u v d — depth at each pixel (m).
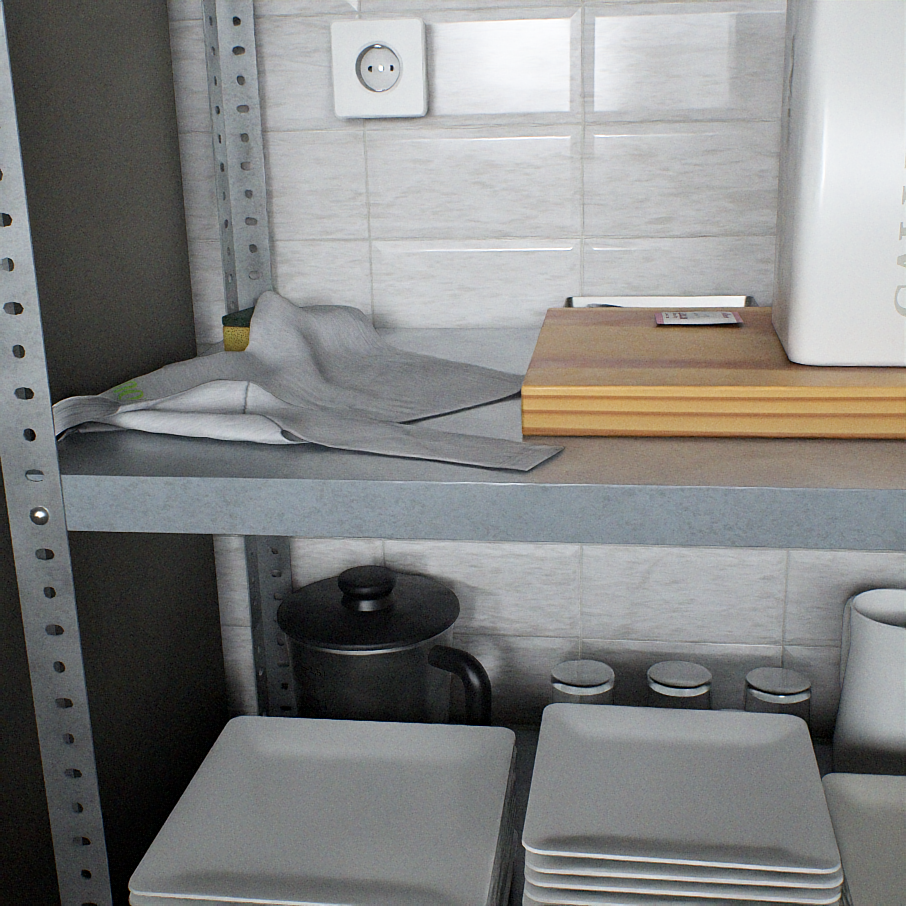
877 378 0.787
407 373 0.981
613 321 0.998
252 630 1.256
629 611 1.259
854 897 0.798
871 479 0.700
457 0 1.115
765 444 0.773
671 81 1.108
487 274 1.181
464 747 1.037
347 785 0.994
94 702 0.967
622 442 0.785
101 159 0.965
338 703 1.120
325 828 0.937
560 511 0.713
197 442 0.812
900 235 0.787
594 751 0.928
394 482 0.723
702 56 1.099
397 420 0.842
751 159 1.118
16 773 0.845
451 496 0.720
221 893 0.844
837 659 1.242
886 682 1.067
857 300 0.803
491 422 0.841
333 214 1.185
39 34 0.862
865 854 0.855
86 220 0.940
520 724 1.316
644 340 0.922
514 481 0.714
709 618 1.249
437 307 1.197
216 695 1.256
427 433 0.809
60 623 0.778
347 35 1.097
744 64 1.096
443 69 1.133
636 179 1.137
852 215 0.789
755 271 1.145
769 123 1.109
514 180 1.152
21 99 0.838
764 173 1.119
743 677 1.262
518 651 1.289
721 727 0.948
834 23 0.759
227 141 1.152
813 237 0.797
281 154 1.175
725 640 1.255
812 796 0.847
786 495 0.692
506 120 1.139
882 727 1.076
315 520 0.736
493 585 1.271
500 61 1.124
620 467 0.735
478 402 0.886
